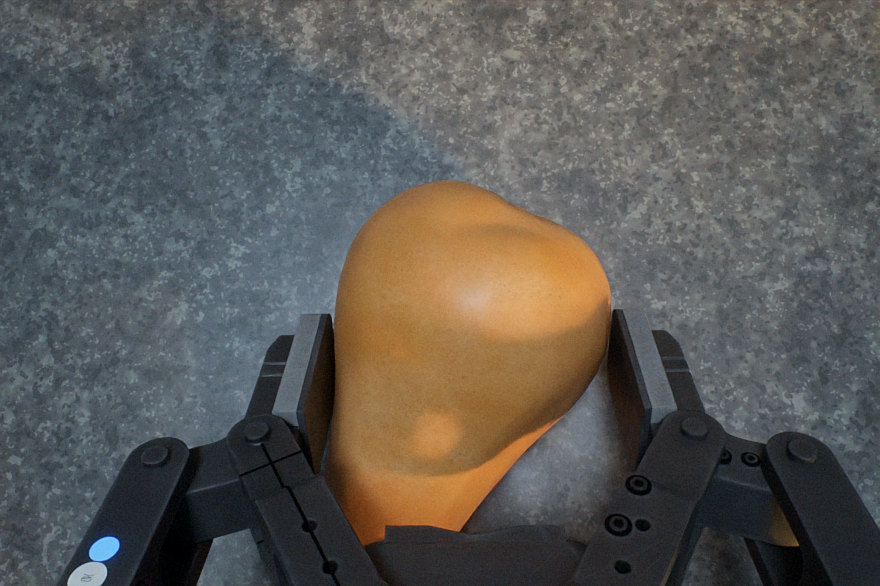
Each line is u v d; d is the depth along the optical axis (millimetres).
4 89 249
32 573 217
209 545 156
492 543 128
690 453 142
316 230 234
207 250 234
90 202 239
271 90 244
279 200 236
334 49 246
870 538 125
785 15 240
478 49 243
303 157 239
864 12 238
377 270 168
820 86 234
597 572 116
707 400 217
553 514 213
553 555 125
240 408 224
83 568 125
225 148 241
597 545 120
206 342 228
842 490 133
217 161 240
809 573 126
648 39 241
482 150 236
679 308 223
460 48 243
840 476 136
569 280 166
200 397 225
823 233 225
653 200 230
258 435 147
